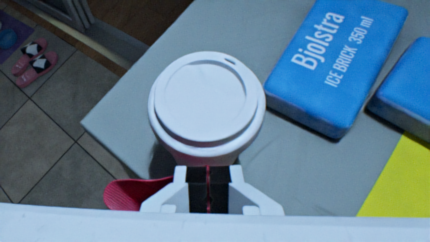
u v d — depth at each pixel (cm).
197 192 12.9
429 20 28.7
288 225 8.2
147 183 19.3
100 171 127.7
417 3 29.9
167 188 12.7
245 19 37.0
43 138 145.3
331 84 26.6
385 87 24.7
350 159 26.3
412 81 23.9
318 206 25.7
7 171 144.4
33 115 153.7
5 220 11.4
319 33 29.2
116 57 150.9
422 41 25.1
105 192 20.3
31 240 10.1
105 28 162.2
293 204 26.6
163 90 22.6
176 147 21.4
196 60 22.7
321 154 27.4
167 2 155.8
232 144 20.0
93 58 156.4
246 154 30.1
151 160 33.6
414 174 23.8
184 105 21.6
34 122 151.5
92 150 133.3
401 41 28.9
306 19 30.6
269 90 29.0
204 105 21.0
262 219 8.7
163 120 21.6
